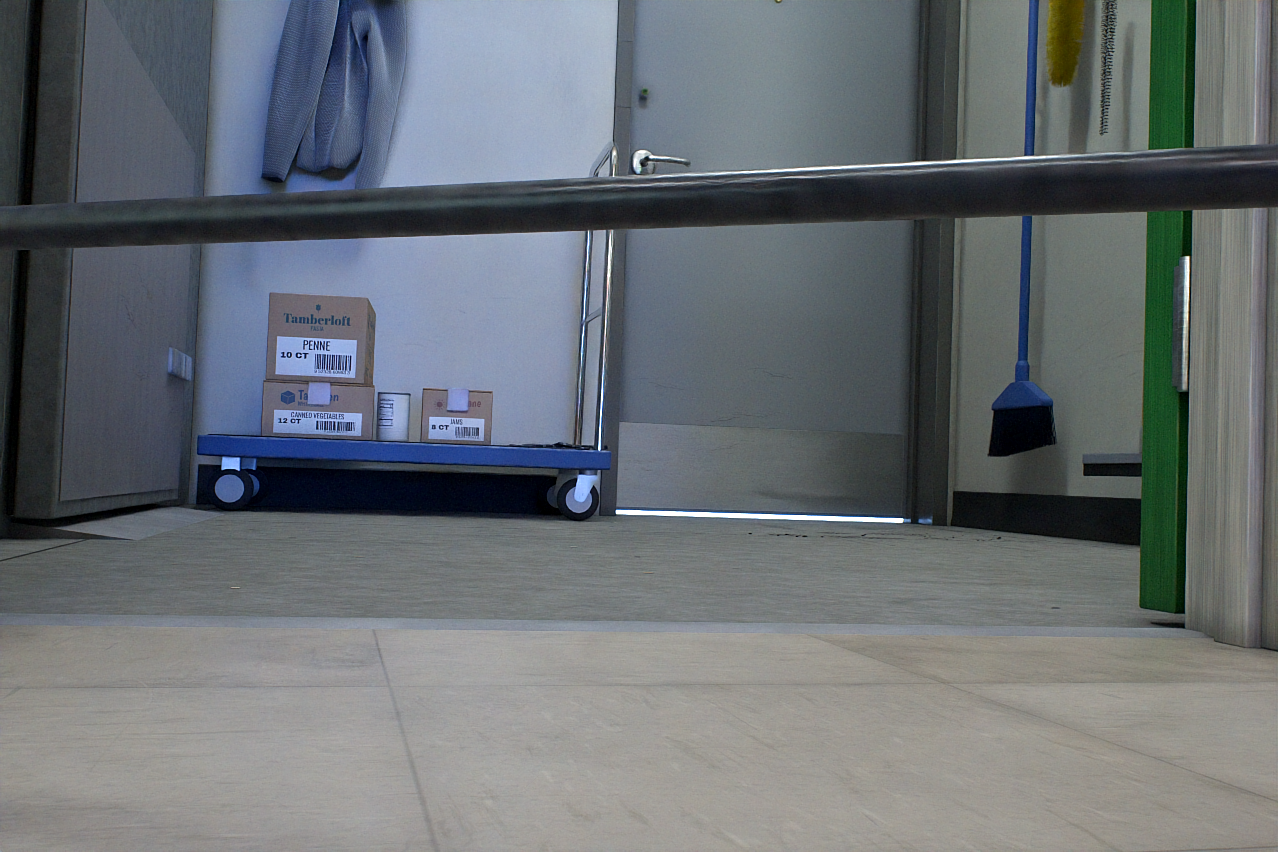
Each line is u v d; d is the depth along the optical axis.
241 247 3.212
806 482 3.652
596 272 3.393
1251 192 0.374
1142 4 2.768
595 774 0.461
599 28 3.416
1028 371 3.074
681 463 3.580
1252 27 0.942
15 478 1.627
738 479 3.612
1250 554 0.922
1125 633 0.971
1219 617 0.949
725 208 0.428
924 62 3.725
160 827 0.375
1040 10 3.210
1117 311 2.811
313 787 0.428
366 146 3.164
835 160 3.703
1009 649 0.864
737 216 0.429
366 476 3.253
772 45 3.675
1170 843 0.397
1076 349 2.972
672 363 3.585
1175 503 1.043
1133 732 0.580
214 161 3.206
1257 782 0.487
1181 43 1.061
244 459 3.124
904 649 0.844
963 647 0.866
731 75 3.647
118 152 1.909
